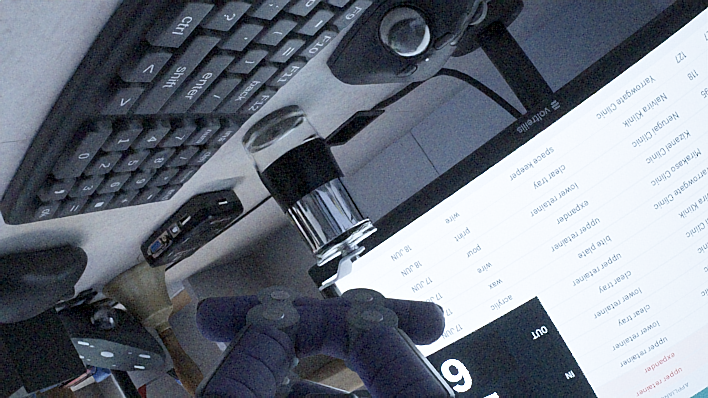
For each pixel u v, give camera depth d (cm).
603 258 43.0
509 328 47.5
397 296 52.2
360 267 53.6
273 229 84.8
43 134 25.0
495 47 49.5
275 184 42.3
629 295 42.3
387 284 52.5
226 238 71.9
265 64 29.3
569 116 42.9
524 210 45.6
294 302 23.7
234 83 29.0
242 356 19.6
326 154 42.8
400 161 78.6
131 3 20.8
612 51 40.6
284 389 25.1
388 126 68.1
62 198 29.0
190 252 55.7
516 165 45.4
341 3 27.4
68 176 27.3
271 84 31.4
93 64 22.4
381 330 21.8
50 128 24.6
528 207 45.4
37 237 36.2
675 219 39.8
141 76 23.6
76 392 116.4
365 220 42.2
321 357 89.5
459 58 58.6
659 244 40.6
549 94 48.5
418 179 77.7
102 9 20.9
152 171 33.0
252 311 22.8
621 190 41.7
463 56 58.8
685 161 38.9
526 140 44.8
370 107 56.5
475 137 73.2
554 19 66.1
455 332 49.9
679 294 40.2
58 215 30.5
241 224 69.8
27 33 19.0
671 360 40.9
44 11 18.7
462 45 51.1
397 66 36.2
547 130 43.9
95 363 59.2
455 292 49.4
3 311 34.3
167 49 23.5
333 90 46.0
